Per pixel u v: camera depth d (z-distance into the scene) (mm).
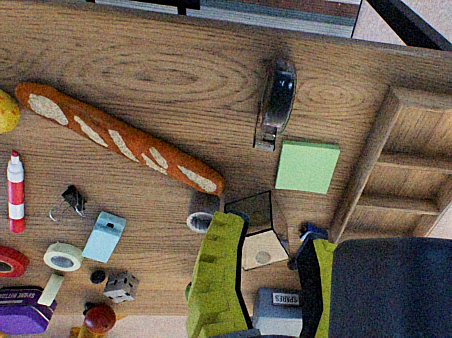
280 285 687
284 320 654
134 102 374
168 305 716
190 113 389
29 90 337
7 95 344
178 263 606
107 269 605
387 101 381
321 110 398
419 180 484
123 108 379
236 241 160
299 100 386
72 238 536
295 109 394
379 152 401
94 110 365
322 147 427
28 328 625
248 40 334
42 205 480
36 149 411
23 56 331
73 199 450
